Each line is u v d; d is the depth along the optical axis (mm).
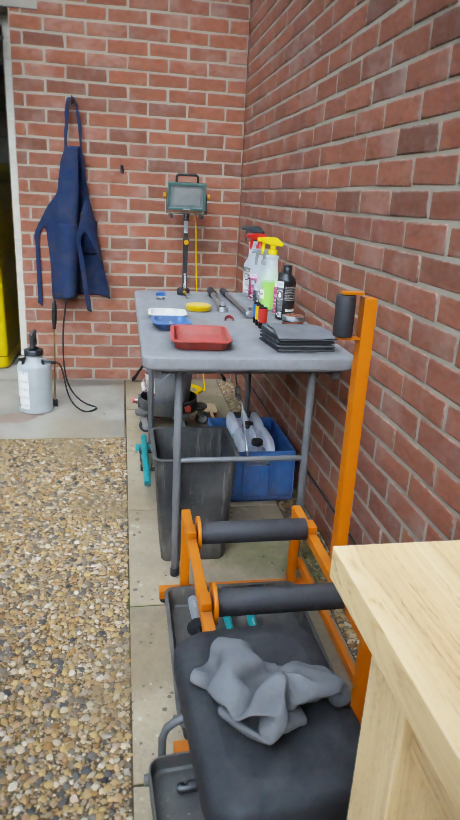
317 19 2257
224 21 3422
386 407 1685
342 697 933
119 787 1260
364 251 1830
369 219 1796
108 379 3975
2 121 5542
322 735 891
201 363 1665
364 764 576
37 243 3623
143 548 2105
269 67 2995
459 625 473
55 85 3387
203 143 3608
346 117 1974
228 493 1973
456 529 1332
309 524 1683
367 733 568
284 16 2714
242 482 2431
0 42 3429
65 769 1288
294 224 2571
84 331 3848
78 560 2028
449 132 1354
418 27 1496
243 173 3644
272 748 866
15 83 3351
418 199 1495
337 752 865
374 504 1772
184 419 3045
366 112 1810
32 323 3778
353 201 1915
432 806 536
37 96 3390
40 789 1245
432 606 493
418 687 410
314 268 2309
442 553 570
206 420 3262
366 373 1387
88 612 1775
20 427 3105
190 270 3834
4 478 2561
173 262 3802
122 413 3378
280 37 2779
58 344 3849
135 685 1517
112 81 3424
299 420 2528
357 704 1338
